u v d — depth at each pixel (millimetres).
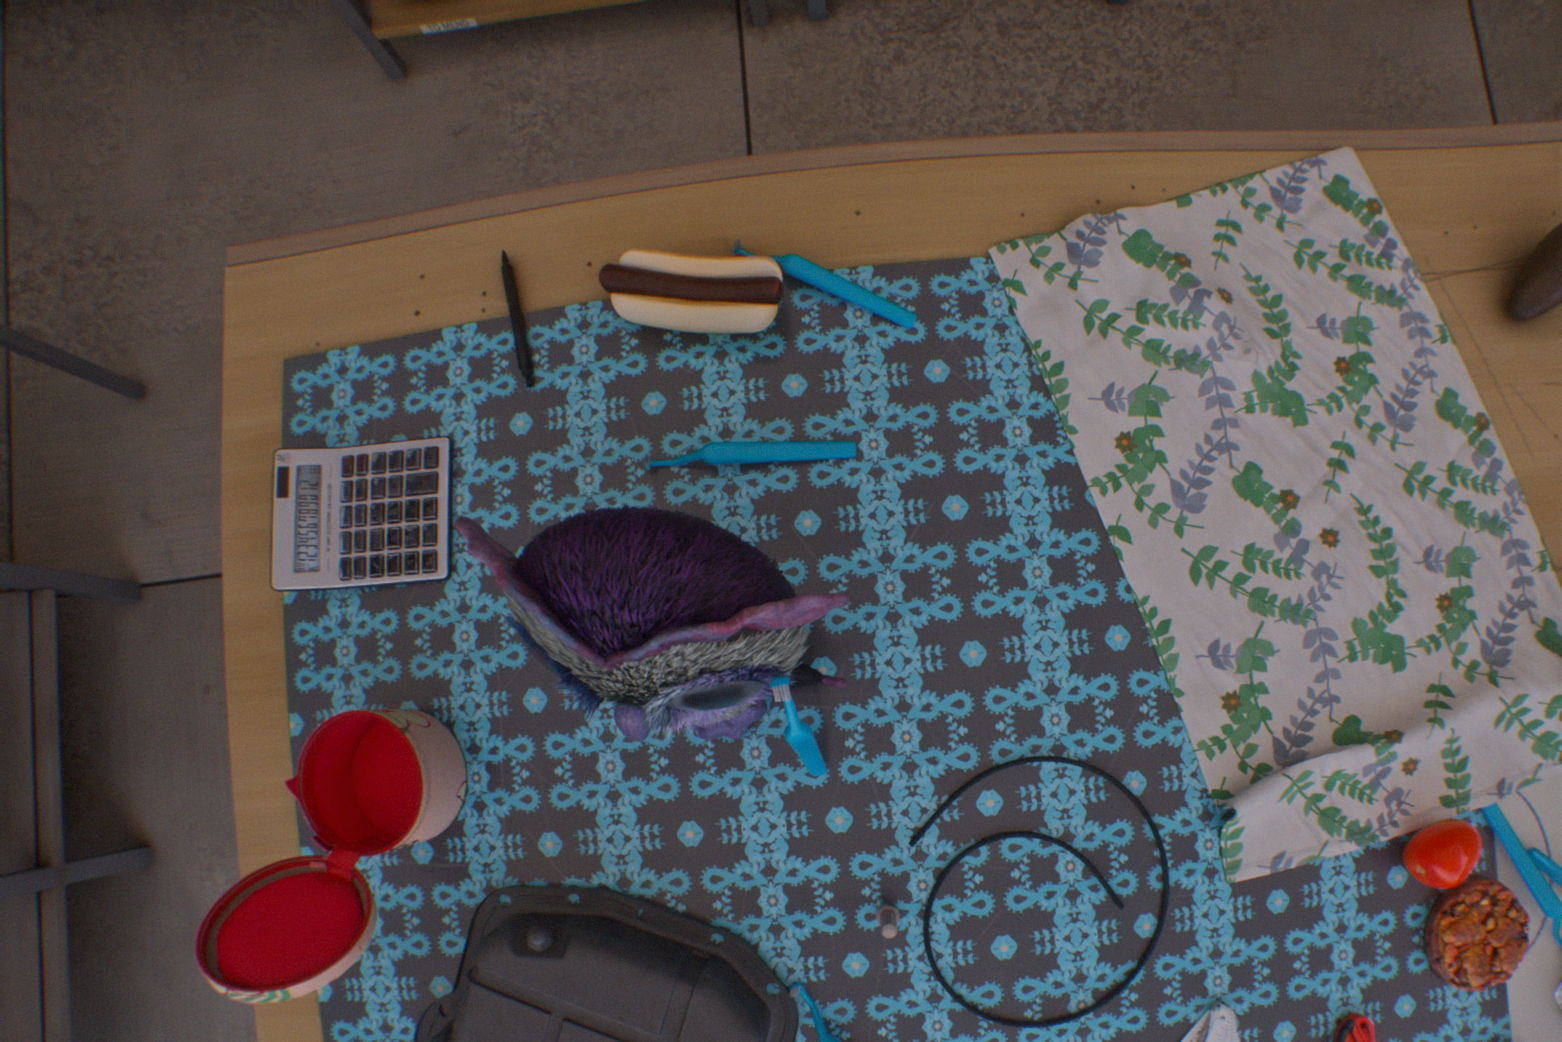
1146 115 1460
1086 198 604
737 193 603
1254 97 1467
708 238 600
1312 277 596
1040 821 566
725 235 600
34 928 1158
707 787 567
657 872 562
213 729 1360
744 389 588
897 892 562
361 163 1446
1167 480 583
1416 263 604
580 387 588
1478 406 592
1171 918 562
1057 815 567
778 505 582
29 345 1201
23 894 1162
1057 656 575
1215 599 576
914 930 560
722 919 560
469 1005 499
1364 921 561
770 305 548
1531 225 608
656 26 1470
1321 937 560
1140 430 585
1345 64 1475
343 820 530
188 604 1378
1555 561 586
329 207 1439
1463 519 584
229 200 1439
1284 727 570
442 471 575
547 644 388
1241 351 577
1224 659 573
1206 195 604
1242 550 579
